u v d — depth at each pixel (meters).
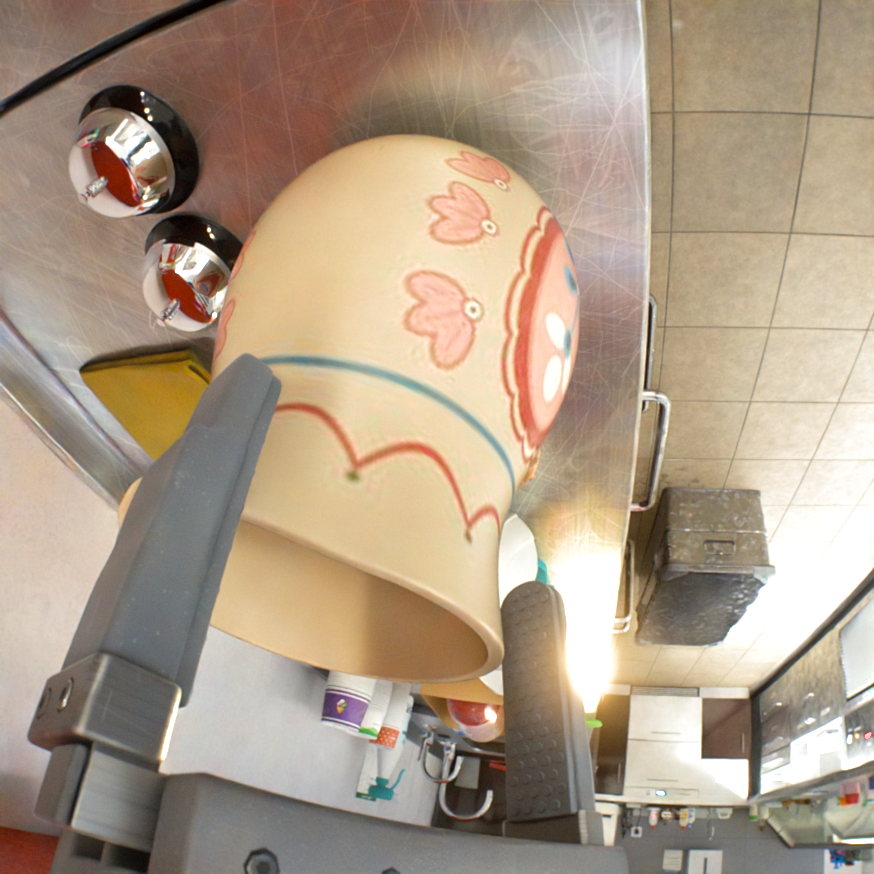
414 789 1.675
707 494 1.914
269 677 0.902
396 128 0.250
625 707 3.935
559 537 0.523
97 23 0.219
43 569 0.496
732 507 1.856
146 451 0.537
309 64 0.230
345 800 1.171
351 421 0.145
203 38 0.224
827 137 0.913
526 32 0.201
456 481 0.152
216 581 0.081
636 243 0.271
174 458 0.088
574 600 0.633
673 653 3.365
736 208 1.109
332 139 0.260
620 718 3.891
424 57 0.219
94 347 0.439
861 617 2.188
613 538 0.505
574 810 0.120
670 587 1.858
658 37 0.873
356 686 0.906
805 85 0.849
